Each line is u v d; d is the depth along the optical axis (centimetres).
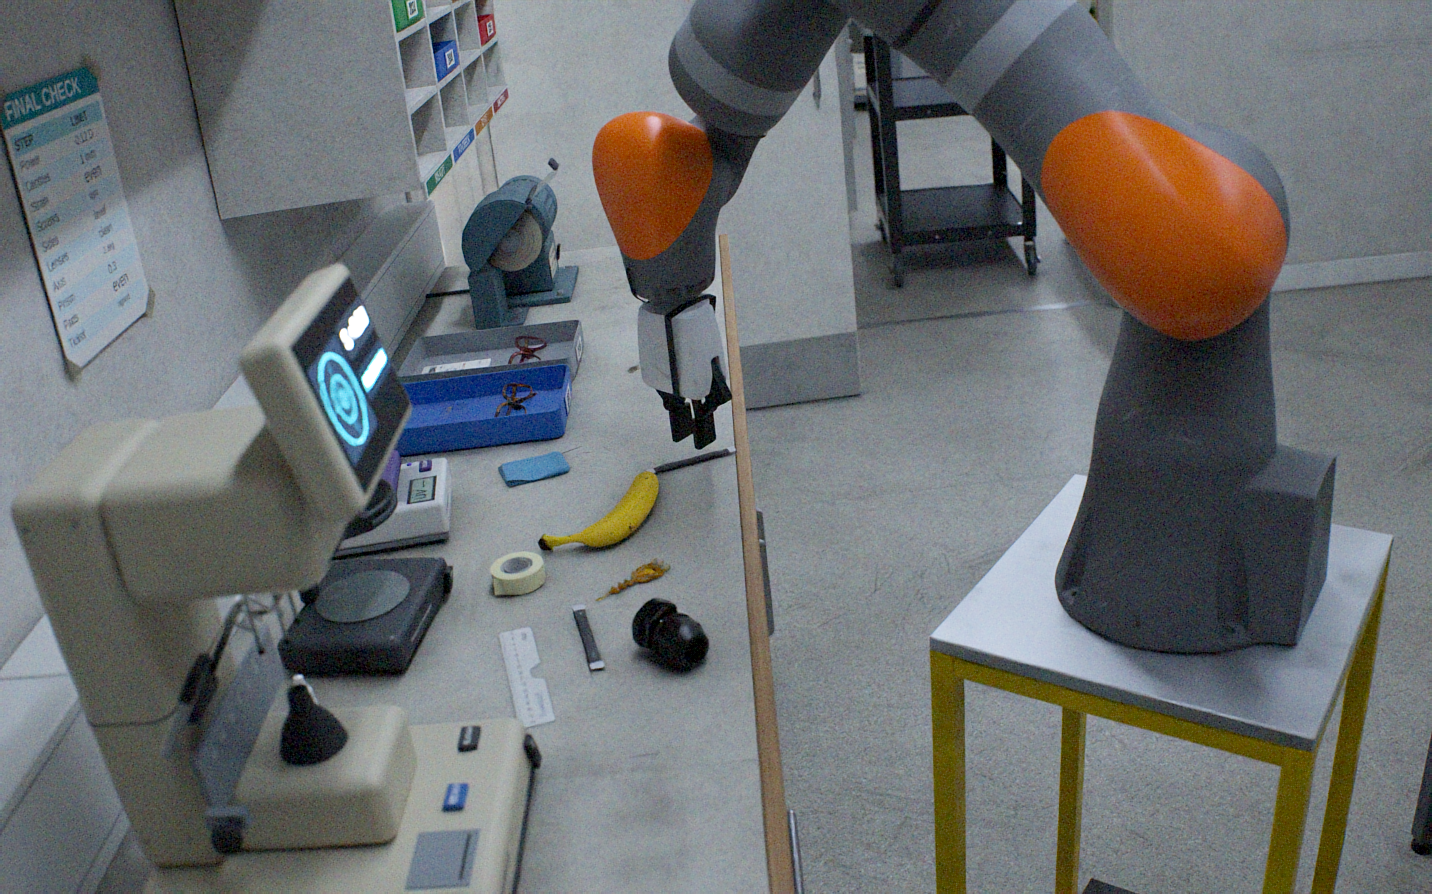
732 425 161.1
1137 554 111.7
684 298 139.5
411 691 114.2
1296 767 99.8
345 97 151.7
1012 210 495.1
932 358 415.1
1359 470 313.7
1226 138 101.5
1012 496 324.0
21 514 73.6
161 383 136.4
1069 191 101.2
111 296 125.2
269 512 73.8
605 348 191.8
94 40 125.5
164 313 138.7
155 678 79.2
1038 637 116.3
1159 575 110.7
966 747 235.9
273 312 174.5
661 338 143.4
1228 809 210.3
